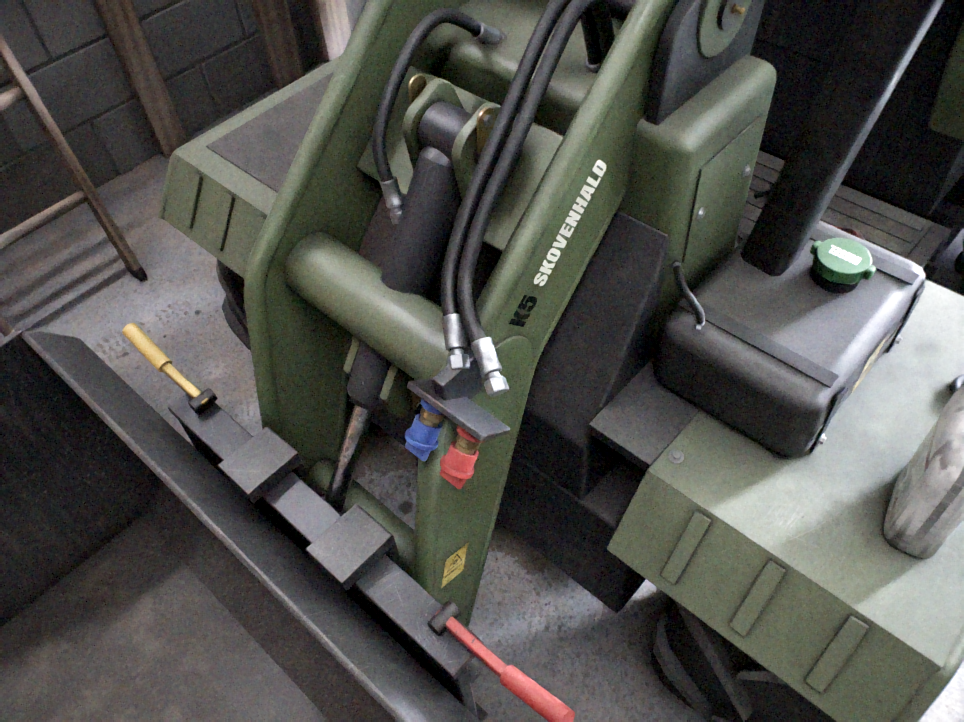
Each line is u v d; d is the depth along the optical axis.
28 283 2.255
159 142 2.549
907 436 0.974
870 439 0.975
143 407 1.255
